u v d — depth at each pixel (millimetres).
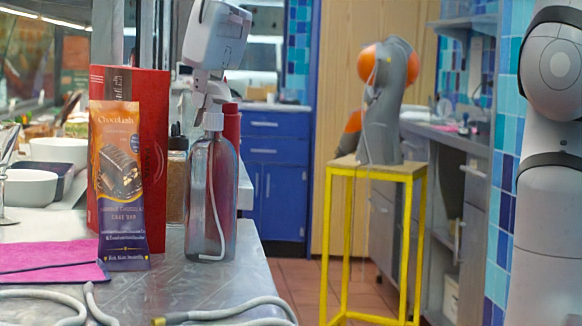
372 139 3974
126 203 1176
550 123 1158
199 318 953
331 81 6133
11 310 963
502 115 3109
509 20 3067
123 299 1030
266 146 6132
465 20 4738
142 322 946
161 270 1177
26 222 1446
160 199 1268
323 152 6183
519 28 2969
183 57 1154
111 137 1193
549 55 1025
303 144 6136
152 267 1191
